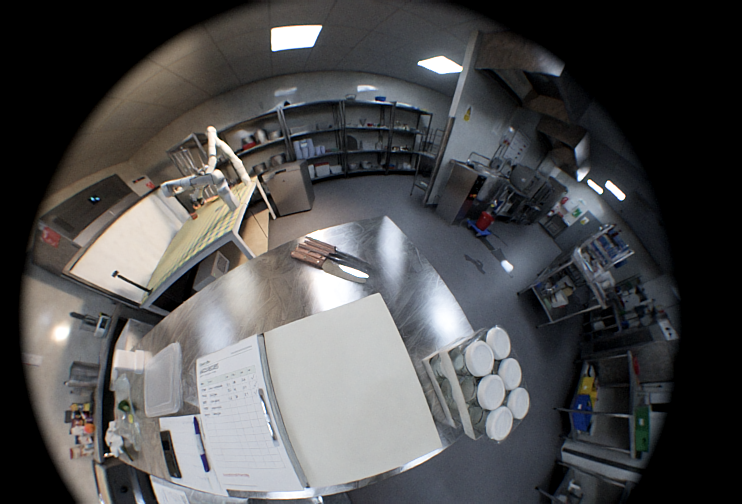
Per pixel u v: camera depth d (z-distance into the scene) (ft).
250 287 0.939
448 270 4.488
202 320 0.859
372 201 6.510
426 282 0.883
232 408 0.557
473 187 3.395
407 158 8.360
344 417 0.607
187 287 5.081
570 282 2.442
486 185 3.282
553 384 2.338
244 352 0.686
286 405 0.635
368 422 0.592
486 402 0.308
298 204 5.797
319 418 0.606
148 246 1.711
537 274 4.497
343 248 1.022
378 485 2.168
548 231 7.412
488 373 0.343
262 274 0.978
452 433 0.526
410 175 9.146
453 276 4.383
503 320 3.641
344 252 1.005
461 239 5.241
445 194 4.770
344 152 6.477
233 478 0.376
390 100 3.483
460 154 3.202
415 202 6.561
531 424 2.046
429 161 4.434
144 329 1.593
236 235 2.075
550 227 6.914
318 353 0.735
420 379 0.664
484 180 3.024
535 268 4.701
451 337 0.736
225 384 0.608
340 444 0.551
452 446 2.408
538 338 3.191
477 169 3.100
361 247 1.019
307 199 5.612
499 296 4.018
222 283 0.990
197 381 0.607
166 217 2.223
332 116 4.312
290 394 0.655
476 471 1.912
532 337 3.251
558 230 6.030
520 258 4.956
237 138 3.520
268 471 0.427
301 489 0.394
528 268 4.667
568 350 2.647
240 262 4.122
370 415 0.606
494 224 6.217
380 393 0.645
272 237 5.648
